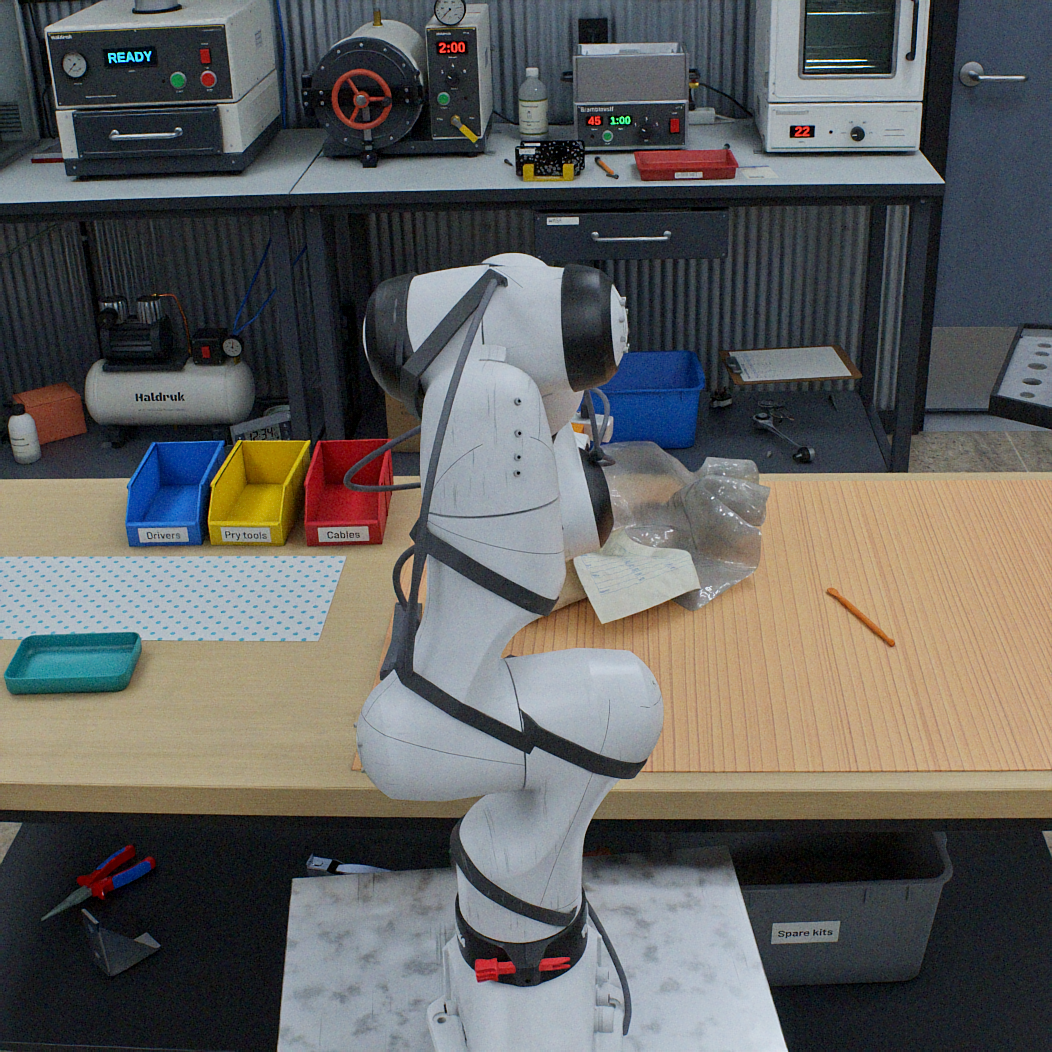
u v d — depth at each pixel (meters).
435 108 3.375
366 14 3.670
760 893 1.896
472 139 3.382
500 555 1.127
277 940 2.104
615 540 1.933
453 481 1.120
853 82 3.253
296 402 3.470
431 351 1.160
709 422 3.814
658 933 1.458
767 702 1.665
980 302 4.074
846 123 3.295
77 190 3.303
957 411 4.237
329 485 2.197
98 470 3.671
